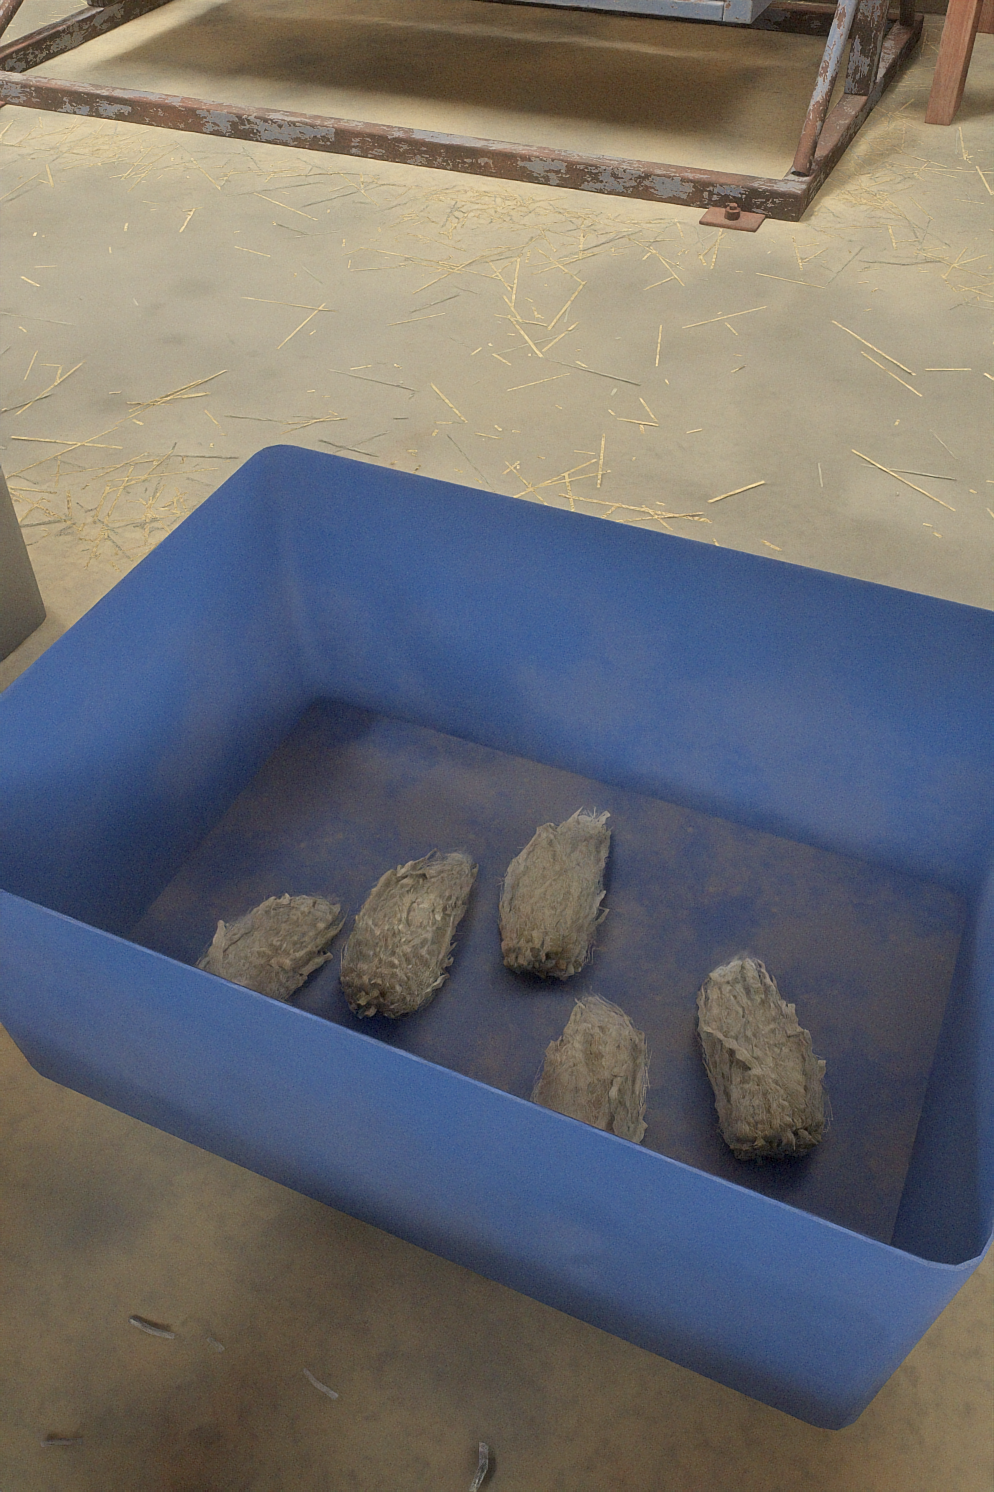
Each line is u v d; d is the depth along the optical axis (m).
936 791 0.827
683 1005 0.814
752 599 0.789
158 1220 0.726
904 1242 0.670
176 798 0.883
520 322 1.493
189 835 0.911
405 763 0.976
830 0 2.360
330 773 0.971
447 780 0.962
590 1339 0.673
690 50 2.194
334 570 0.934
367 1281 0.698
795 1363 0.587
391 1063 0.541
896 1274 0.477
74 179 1.852
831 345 1.435
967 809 0.826
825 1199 0.720
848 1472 0.624
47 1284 0.701
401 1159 0.620
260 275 1.606
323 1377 0.663
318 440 1.320
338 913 0.875
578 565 0.831
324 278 1.594
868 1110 0.758
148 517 1.227
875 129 1.905
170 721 0.853
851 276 1.557
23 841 0.745
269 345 1.472
